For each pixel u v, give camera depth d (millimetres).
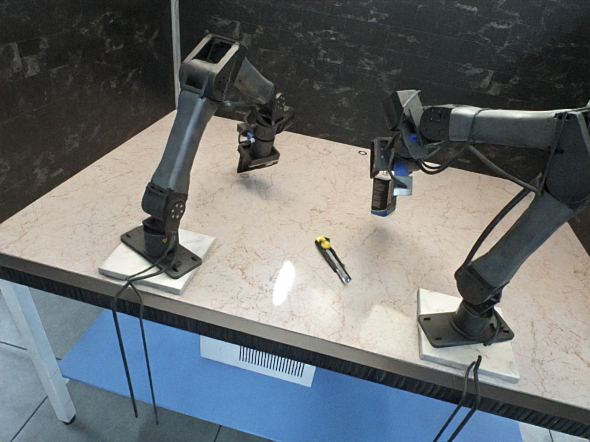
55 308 1615
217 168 1213
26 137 885
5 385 1329
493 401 690
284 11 1293
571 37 1164
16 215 902
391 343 751
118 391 1134
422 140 729
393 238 1037
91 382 1144
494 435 1182
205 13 1349
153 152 1240
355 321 784
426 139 738
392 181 834
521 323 844
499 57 1234
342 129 1475
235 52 740
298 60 1371
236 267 864
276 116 983
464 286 728
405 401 1236
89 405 1316
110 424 1276
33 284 795
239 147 1074
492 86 1285
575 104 1261
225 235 950
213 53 787
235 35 1369
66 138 1009
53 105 940
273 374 1235
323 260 924
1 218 870
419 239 1050
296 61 1374
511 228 636
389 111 769
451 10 1193
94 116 1094
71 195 995
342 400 1210
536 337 816
